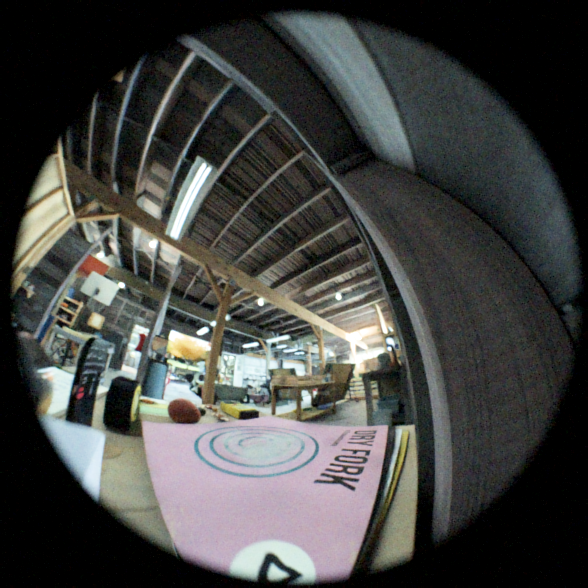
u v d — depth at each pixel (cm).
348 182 19.5
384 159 15.6
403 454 9.3
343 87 7.4
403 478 5.7
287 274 354.8
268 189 181.9
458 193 6.6
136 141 64.2
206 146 111.8
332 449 13.6
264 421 27.2
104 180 78.5
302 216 224.9
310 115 14.7
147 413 15.4
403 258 9.4
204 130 91.6
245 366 760.5
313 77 8.2
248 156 137.0
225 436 16.0
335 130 17.0
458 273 6.1
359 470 8.0
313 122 15.9
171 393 269.7
